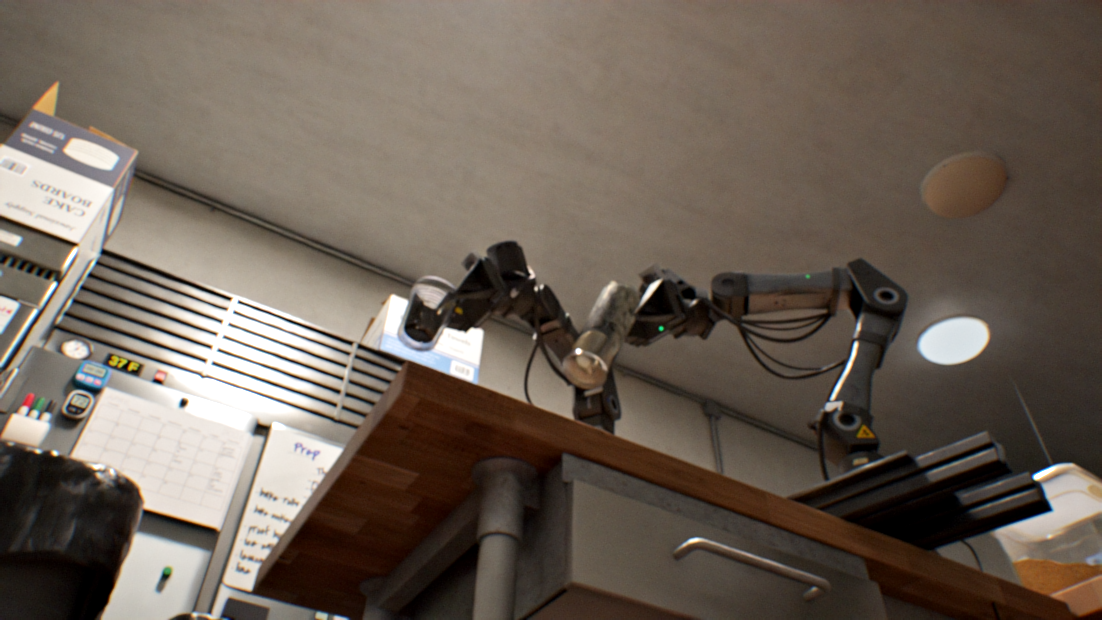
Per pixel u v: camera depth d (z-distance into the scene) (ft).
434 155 12.290
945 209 12.256
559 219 13.097
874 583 3.254
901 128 11.614
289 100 11.698
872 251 13.313
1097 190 12.251
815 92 11.256
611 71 11.153
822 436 3.861
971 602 3.652
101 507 2.620
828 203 12.639
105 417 6.878
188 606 6.398
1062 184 12.198
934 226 12.881
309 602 3.949
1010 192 12.344
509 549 2.773
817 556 3.257
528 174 12.474
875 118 11.514
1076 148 11.734
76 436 6.754
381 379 8.856
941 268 13.520
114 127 12.163
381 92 11.540
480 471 2.986
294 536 3.472
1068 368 15.199
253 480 7.295
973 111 11.369
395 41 10.962
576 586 2.557
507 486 2.915
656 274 4.484
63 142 8.526
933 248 13.212
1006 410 16.186
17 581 2.479
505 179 12.562
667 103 11.478
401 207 13.052
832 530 3.375
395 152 12.280
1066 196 12.355
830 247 13.288
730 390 16.091
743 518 3.176
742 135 11.809
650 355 15.426
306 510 3.422
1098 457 17.210
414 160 12.373
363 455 2.991
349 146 12.235
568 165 12.321
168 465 6.898
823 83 11.152
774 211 12.797
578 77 11.240
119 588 6.234
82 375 6.999
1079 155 11.818
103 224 8.721
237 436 7.368
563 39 10.841
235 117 11.946
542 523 2.897
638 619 2.828
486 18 10.672
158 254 12.068
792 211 12.782
